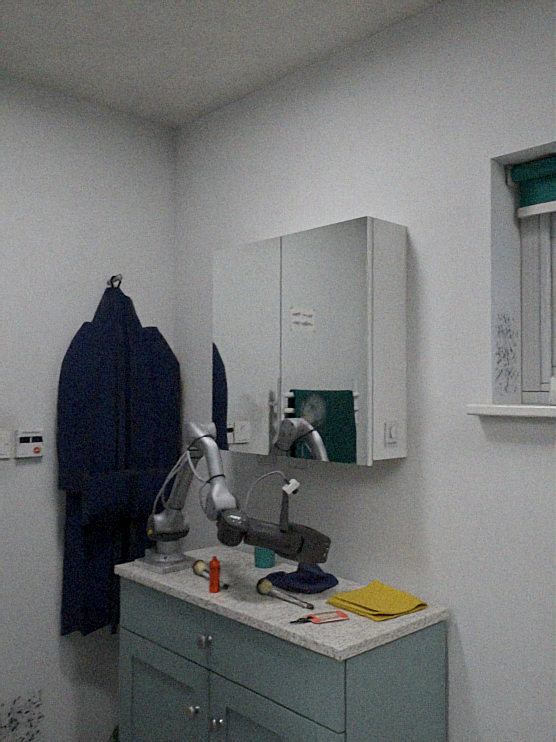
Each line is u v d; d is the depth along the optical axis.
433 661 1.621
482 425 1.620
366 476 1.872
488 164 1.625
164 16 1.803
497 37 1.616
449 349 1.690
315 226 2.037
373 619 1.552
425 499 1.731
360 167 1.914
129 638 1.987
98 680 2.323
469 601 1.633
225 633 1.668
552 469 1.494
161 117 2.473
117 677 2.372
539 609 1.507
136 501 2.247
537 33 1.543
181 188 2.548
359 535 1.885
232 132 2.335
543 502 1.507
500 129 1.604
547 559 1.497
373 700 1.468
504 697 1.562
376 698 1.475
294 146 2.111
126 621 2.001
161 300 2.526
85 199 2.326
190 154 2.511
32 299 2.193
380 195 1.860
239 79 2.167
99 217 2.360
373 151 1.882
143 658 1.930
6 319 2.134
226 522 1.656
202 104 2.358
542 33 1.535
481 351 1.626
